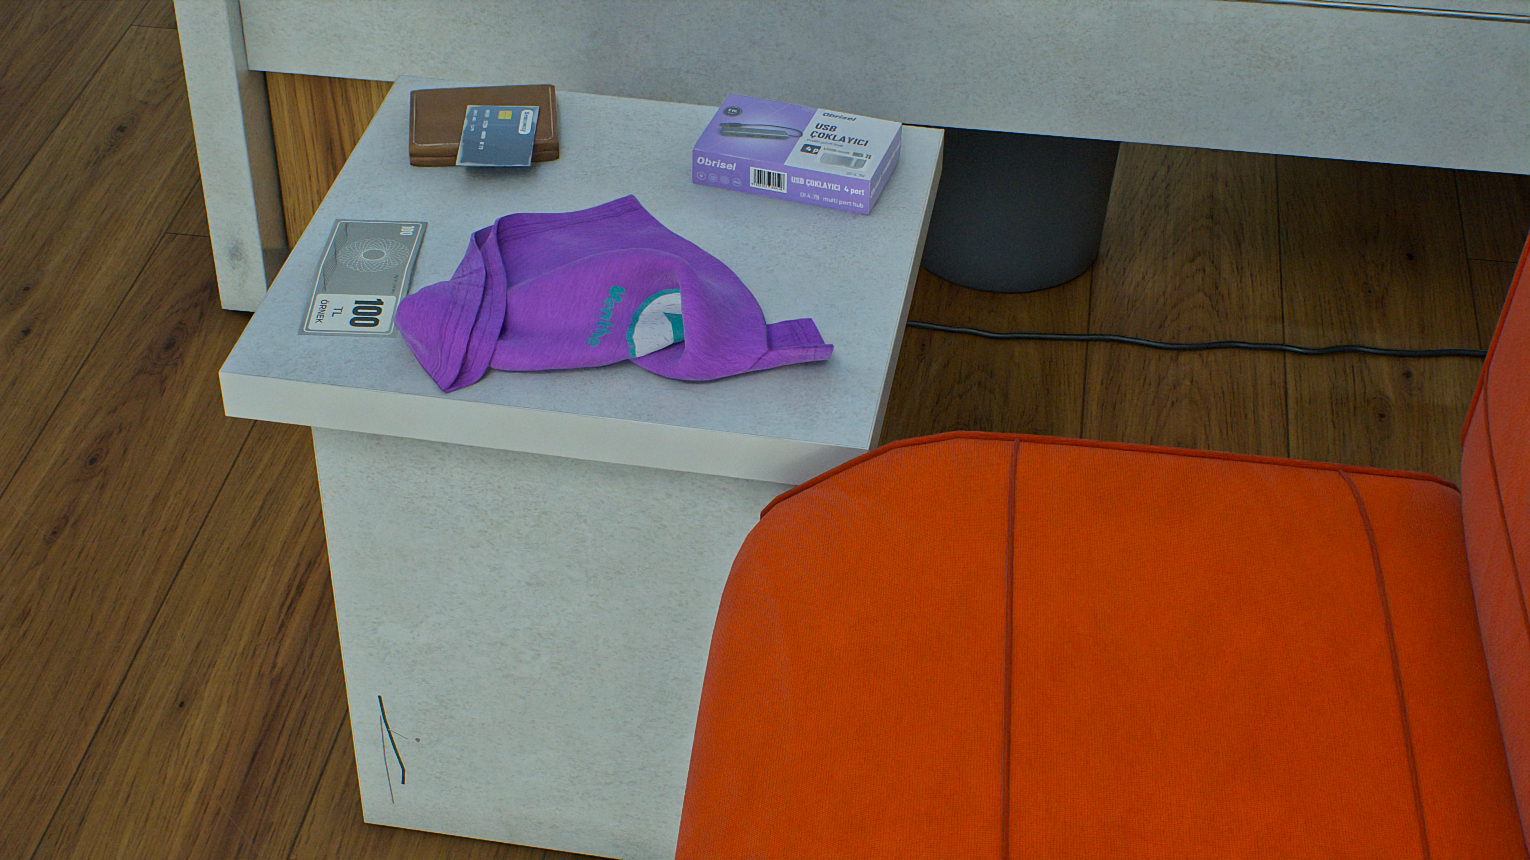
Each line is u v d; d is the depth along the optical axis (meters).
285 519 2.150
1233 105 2.119
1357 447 2.245
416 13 2.182
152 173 2.606
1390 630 1.320
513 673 1.729
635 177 1.770
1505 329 1.351
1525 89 2.069
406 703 1.768
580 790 1.792
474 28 2.183
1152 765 1.231
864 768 1.244
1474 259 2.496
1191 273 2.471
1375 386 2.321
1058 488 1.411
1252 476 1.433
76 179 2.595
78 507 2.160
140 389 2.300
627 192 1.753
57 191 2.576
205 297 2.422
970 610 1.322
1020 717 1.255
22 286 2.434
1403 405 2.297
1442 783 1.233
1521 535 1.255
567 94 1.864
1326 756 1.243
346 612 1.722
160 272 2.456
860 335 1.615
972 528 1.379
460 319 1.561
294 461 2.215
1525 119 2.086
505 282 1.609
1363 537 1.387
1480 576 1.322
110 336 2.368
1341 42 2.067
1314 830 1.202
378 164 1.781
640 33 2.161
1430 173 2.629
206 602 2.062
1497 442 1.324
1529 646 1.218
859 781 1.238
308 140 2.326
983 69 2.133
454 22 2.182
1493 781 1.236
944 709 1.261
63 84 2.756
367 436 1.617
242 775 1.902
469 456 1.611
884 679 1.293
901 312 1.639
